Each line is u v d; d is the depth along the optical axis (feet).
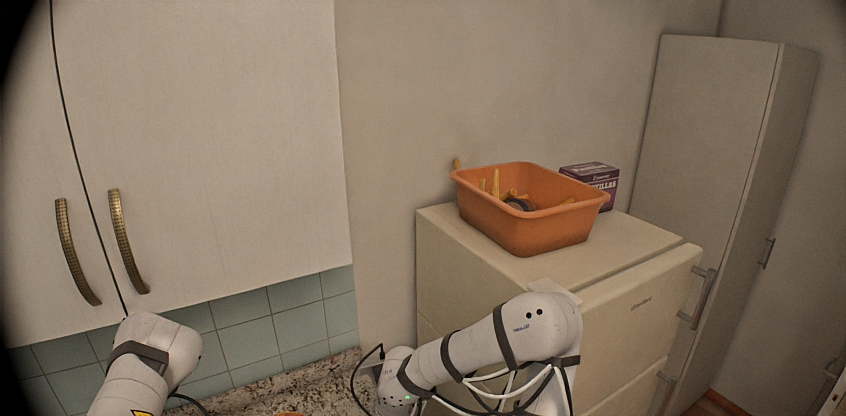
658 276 2.997
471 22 3.749
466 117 4.095
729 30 6.011
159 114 1.786
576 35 4.513
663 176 5.760
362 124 3.528
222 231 2.135
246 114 2.003
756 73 4.411
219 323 3.424
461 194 3.637
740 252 5.406
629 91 5.381
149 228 1.925
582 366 2.826
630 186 6.191
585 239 3.365
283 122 2.117
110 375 1.247
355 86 3.378
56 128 1.558
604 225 3.711
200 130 1.911
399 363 2.333
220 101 1.916
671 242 3.414
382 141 3.687
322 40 2.076
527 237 2.993
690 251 3.285
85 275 1.816
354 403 3.904
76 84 1.551
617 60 5.036
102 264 1.848
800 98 4.899
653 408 6.601
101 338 2.903
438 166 4.119
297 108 2.131
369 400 3.946
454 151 4.162
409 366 2.190
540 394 1.813
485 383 3.449
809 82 4.950
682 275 3.264
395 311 4.487
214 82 1.871
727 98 4.771
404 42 3.472
